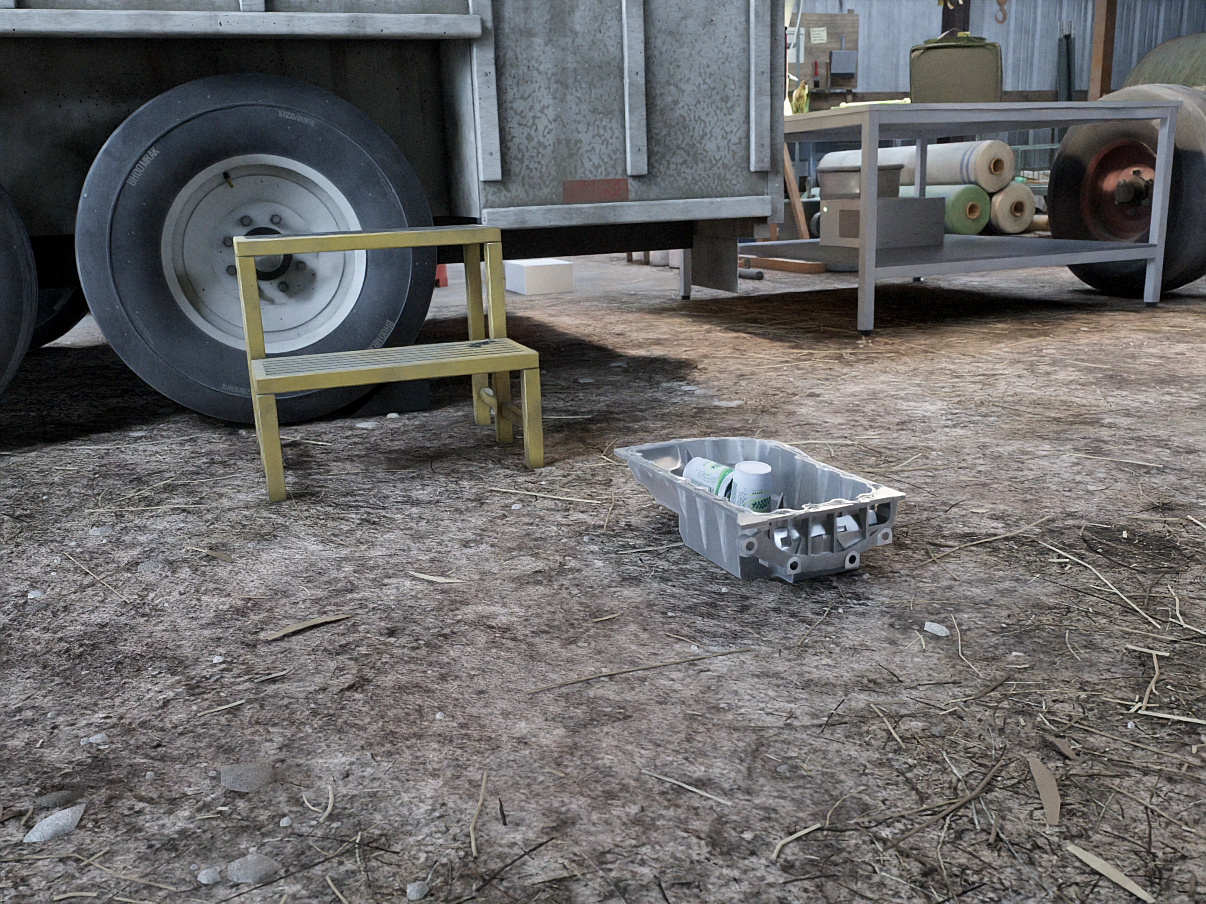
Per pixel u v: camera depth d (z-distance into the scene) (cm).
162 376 228.4
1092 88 670.1
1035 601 127.5
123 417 256.0
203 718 106.8
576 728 102.0
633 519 164.8
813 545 133.5
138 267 221.6
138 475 203.2
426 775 94.8
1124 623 120.4
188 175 222.7
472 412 248.6
